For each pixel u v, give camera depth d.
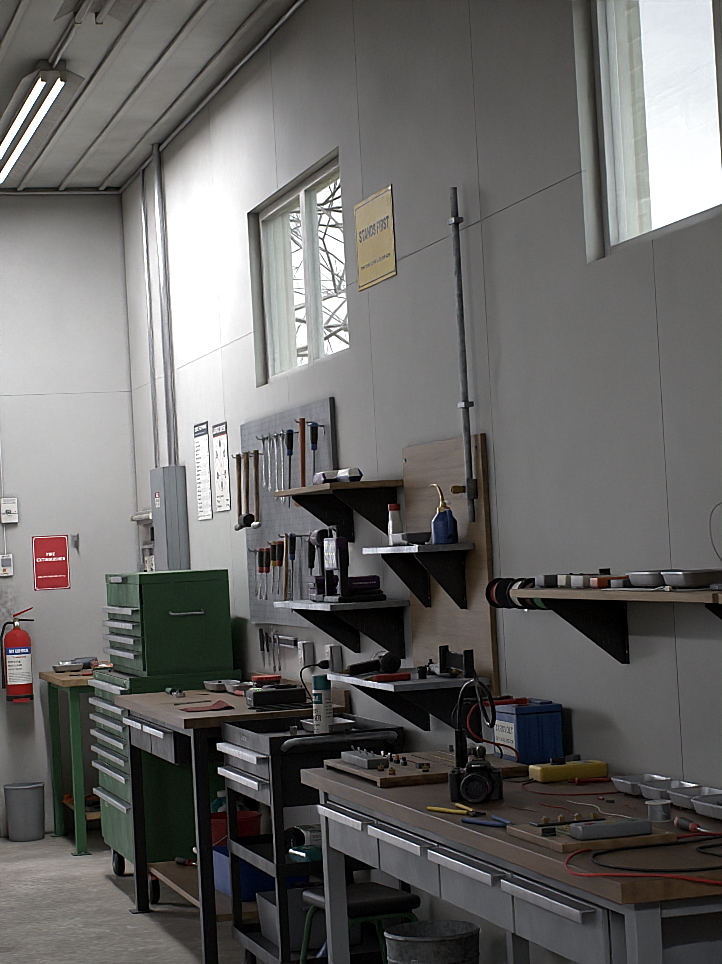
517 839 4.373
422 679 6.446
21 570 11.975
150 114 10.239
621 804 4.840
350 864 7.098
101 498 12.112
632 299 5.266
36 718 11.964
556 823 4.417
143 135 10.743
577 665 5.728
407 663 7.230
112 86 9.584
